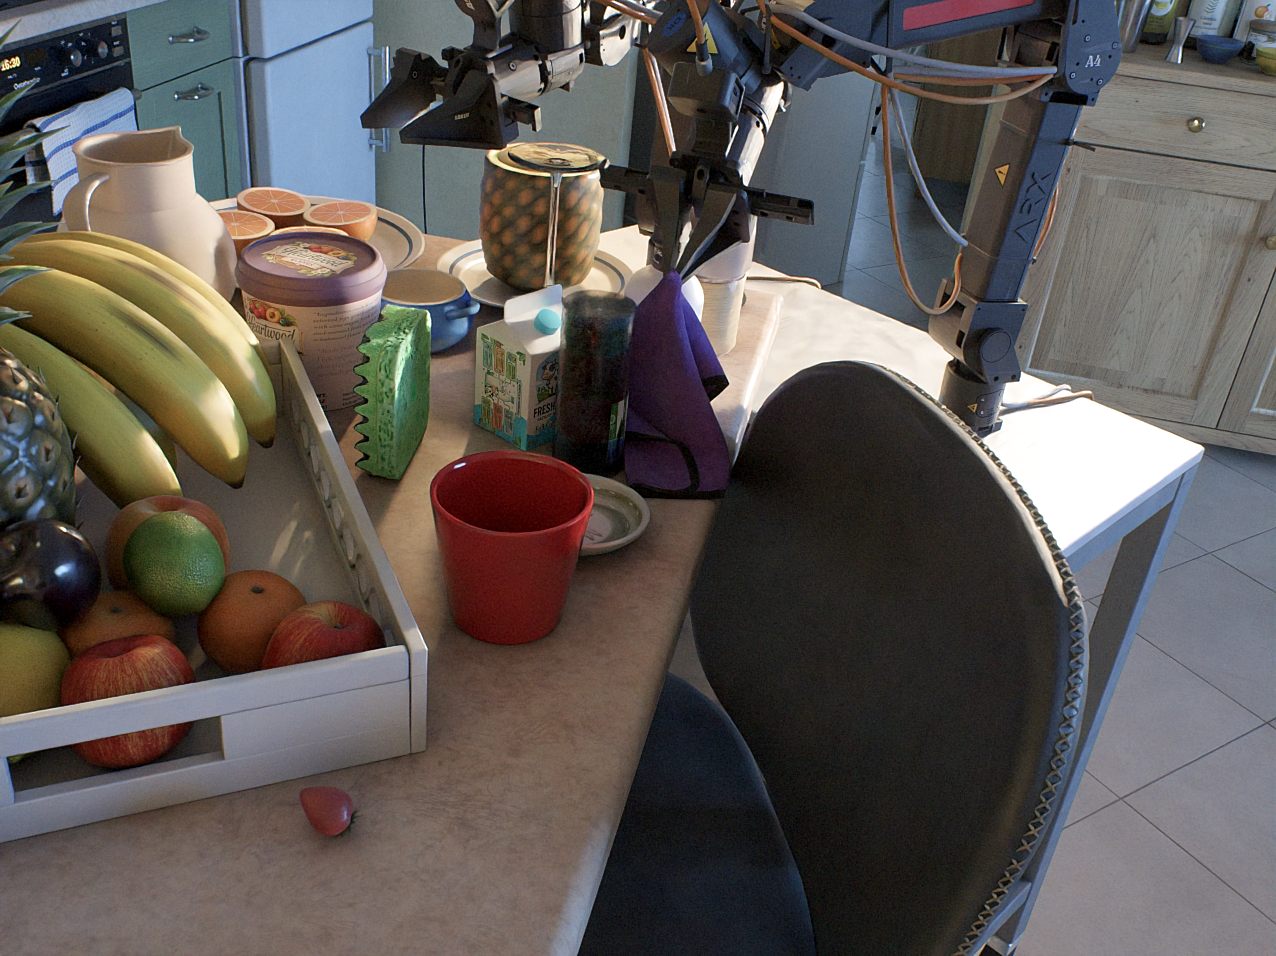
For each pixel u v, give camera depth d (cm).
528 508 78.2
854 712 84.3
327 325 93.5
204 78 265.6
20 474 63.9
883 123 98.7
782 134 347.2
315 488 85.2
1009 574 69.1
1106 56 103.8
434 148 350.7
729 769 99.4
